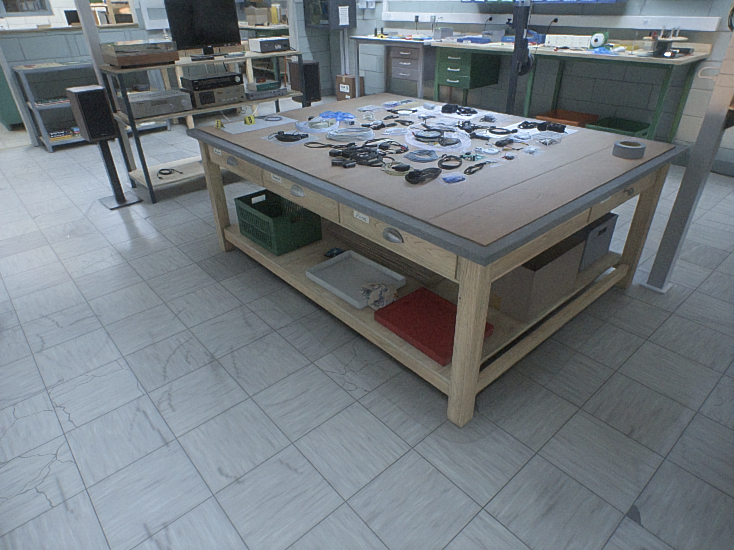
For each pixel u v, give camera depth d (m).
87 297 2.494
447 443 1.641
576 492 1.472
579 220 1.741
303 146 2.204
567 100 4.650
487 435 1.667
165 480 1.539
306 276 2.300
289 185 2.029
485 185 1.713
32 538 1.382
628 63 3.640
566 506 1.433
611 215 2.365
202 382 1.926
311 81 4.267
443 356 1.780
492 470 1.545
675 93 3.950
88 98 3.184
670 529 1.366
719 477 1.506
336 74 7.128
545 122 2.352
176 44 3.545
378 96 3.226
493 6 4.878
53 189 3.931
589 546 1.329
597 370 1.939
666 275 2.378
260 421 1.744
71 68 4.719
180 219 3.346
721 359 1.980
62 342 2.171
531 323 1.951
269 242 2.627
